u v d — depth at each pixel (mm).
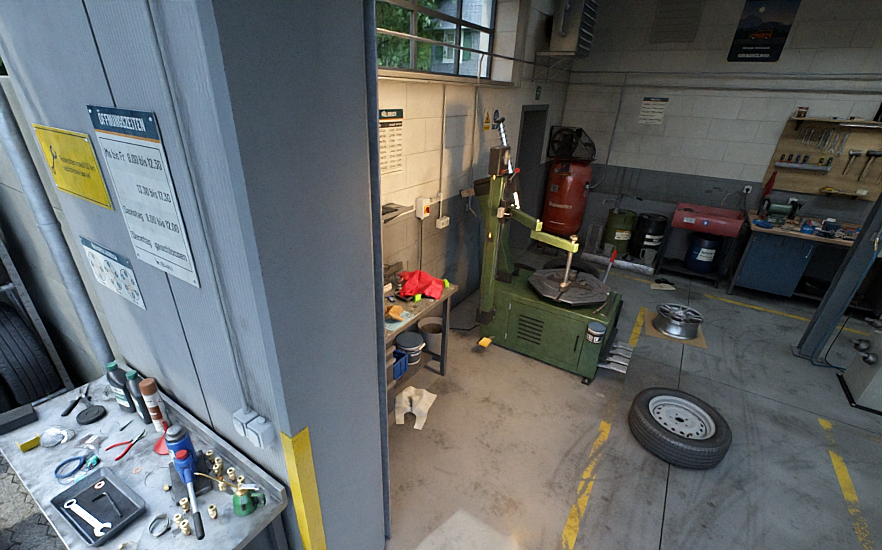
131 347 1878
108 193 1334
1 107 1470
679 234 5604
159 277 1368
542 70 4737
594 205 6085
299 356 1161
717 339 4022
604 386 3309
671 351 3802
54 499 1357
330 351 1274
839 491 2483
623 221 5523
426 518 2236
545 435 2811
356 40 1025
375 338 1484
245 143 848
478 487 2423
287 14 850
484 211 3566
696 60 4824
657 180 5509
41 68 1268
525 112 5369
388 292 2859
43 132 1449
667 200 5531
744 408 3128
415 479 2458
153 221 1215
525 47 4086
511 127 4421
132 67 973
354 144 1118
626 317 4362
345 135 1081
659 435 2612
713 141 5019
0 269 2353
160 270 1345
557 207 5751
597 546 2129
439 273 3905
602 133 5666
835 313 3550
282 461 1374
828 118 4399
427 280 3012
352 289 1284
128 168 1175
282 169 943
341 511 1604
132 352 1893
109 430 1665
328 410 1349
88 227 1582
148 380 1590
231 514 1358
